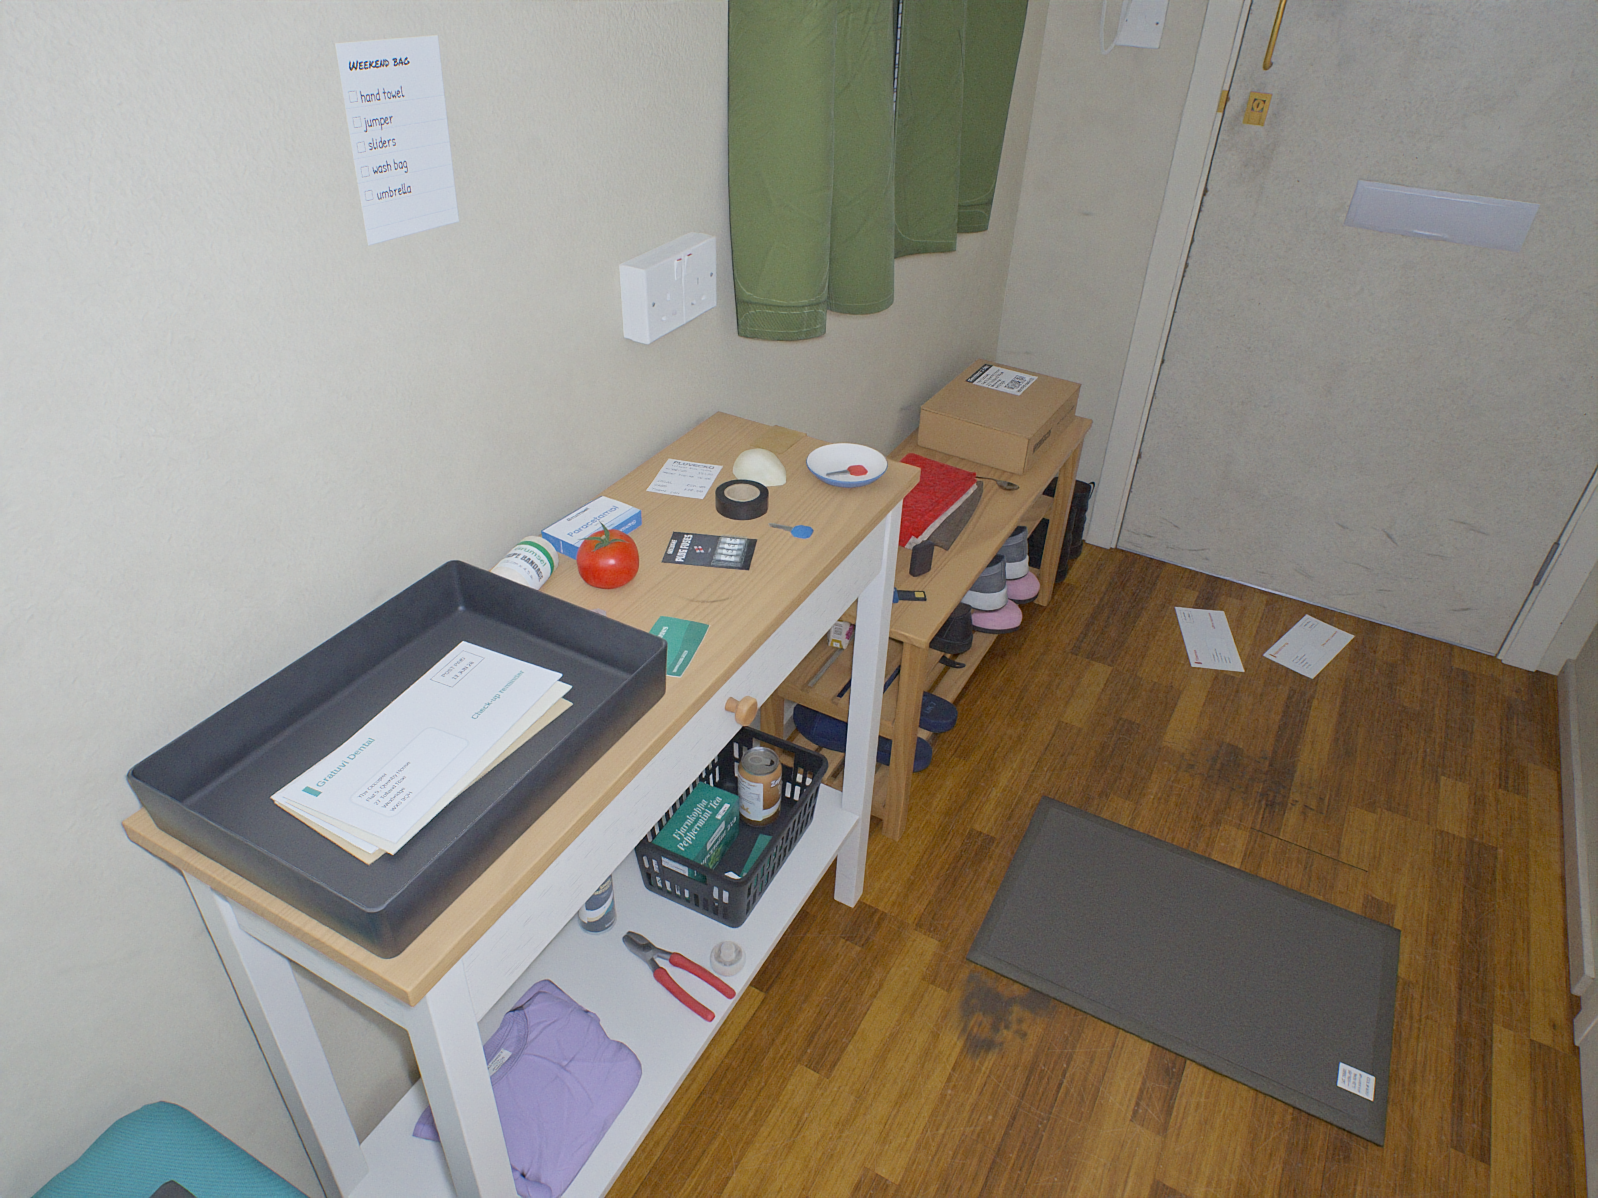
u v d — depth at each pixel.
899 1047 1.575
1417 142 1.986
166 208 0.743
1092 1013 1.621
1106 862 1.859
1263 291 2.236
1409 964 1.723
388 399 0.966
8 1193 0.878
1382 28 1.929
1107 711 2.194
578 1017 1.324
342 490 0.952
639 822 0.988
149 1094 0.974
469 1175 0.921
